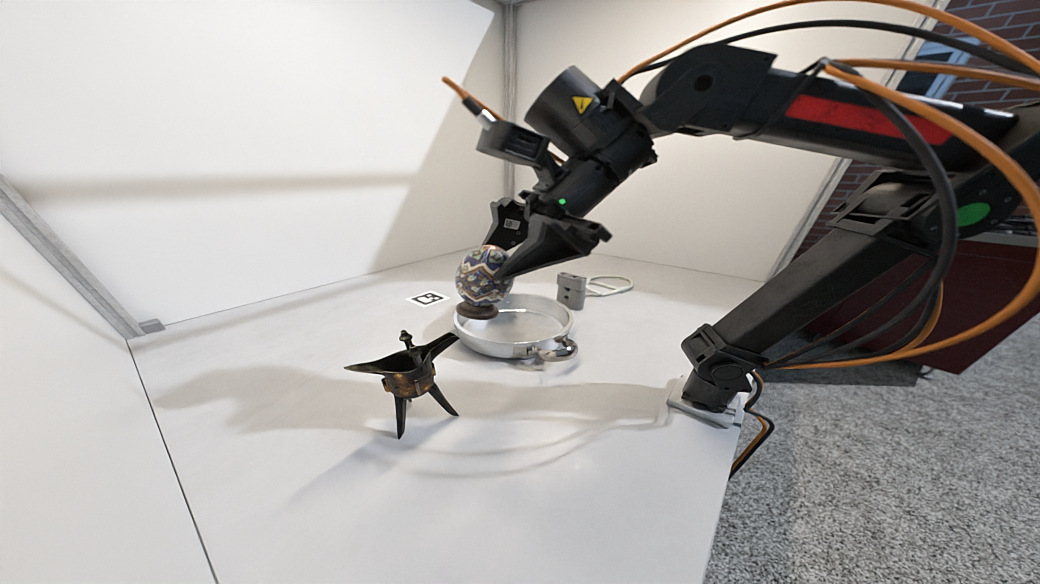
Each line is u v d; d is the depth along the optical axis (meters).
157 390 0.495
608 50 0.911
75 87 0.498
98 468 0.233
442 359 0.574
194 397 0.480
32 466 0.177
